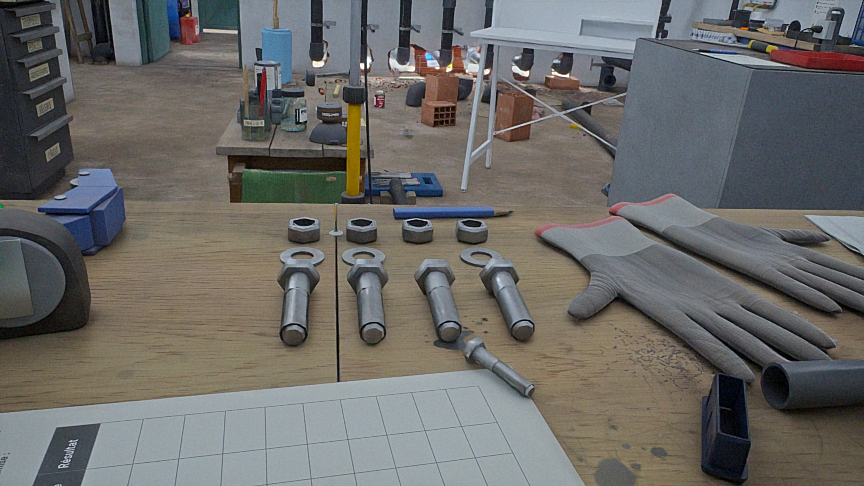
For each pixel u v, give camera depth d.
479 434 0.312
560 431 0.318
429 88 4.902
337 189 1.993
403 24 6.072
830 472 0.304
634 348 0.394
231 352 0.362
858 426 0.337
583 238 0.526
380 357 0.367
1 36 2.503
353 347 0.375
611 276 0.461
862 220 0.638
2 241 0.334
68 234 0.370
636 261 0.503
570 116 5.297
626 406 0.340
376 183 3.216
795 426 0.334
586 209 0.622
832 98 1.705
